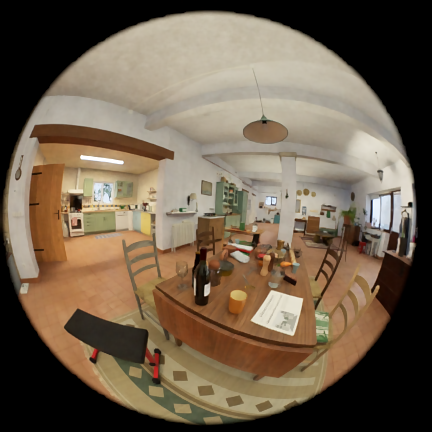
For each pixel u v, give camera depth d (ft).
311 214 19.751
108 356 1.120
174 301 1.869
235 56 2.061
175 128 8.804
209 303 1.816
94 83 1.724
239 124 7.914
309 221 19.372
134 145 6.446
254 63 2.279
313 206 19.425
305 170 14.545
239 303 1.521
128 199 17.028
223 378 1.312
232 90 4.293
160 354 1.940
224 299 1.928
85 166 9.847
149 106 5.531
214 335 1.338
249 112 6.259
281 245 3.906
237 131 8.999
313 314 1.188
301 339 0.818
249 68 2.670
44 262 2.944
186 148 10.485
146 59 1.787
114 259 7.188
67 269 3.971
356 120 1.816
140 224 14.705
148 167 14.364
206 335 1.422
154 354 1.883
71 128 2.612
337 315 2.298
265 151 9.928
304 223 20.643
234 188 17.850
